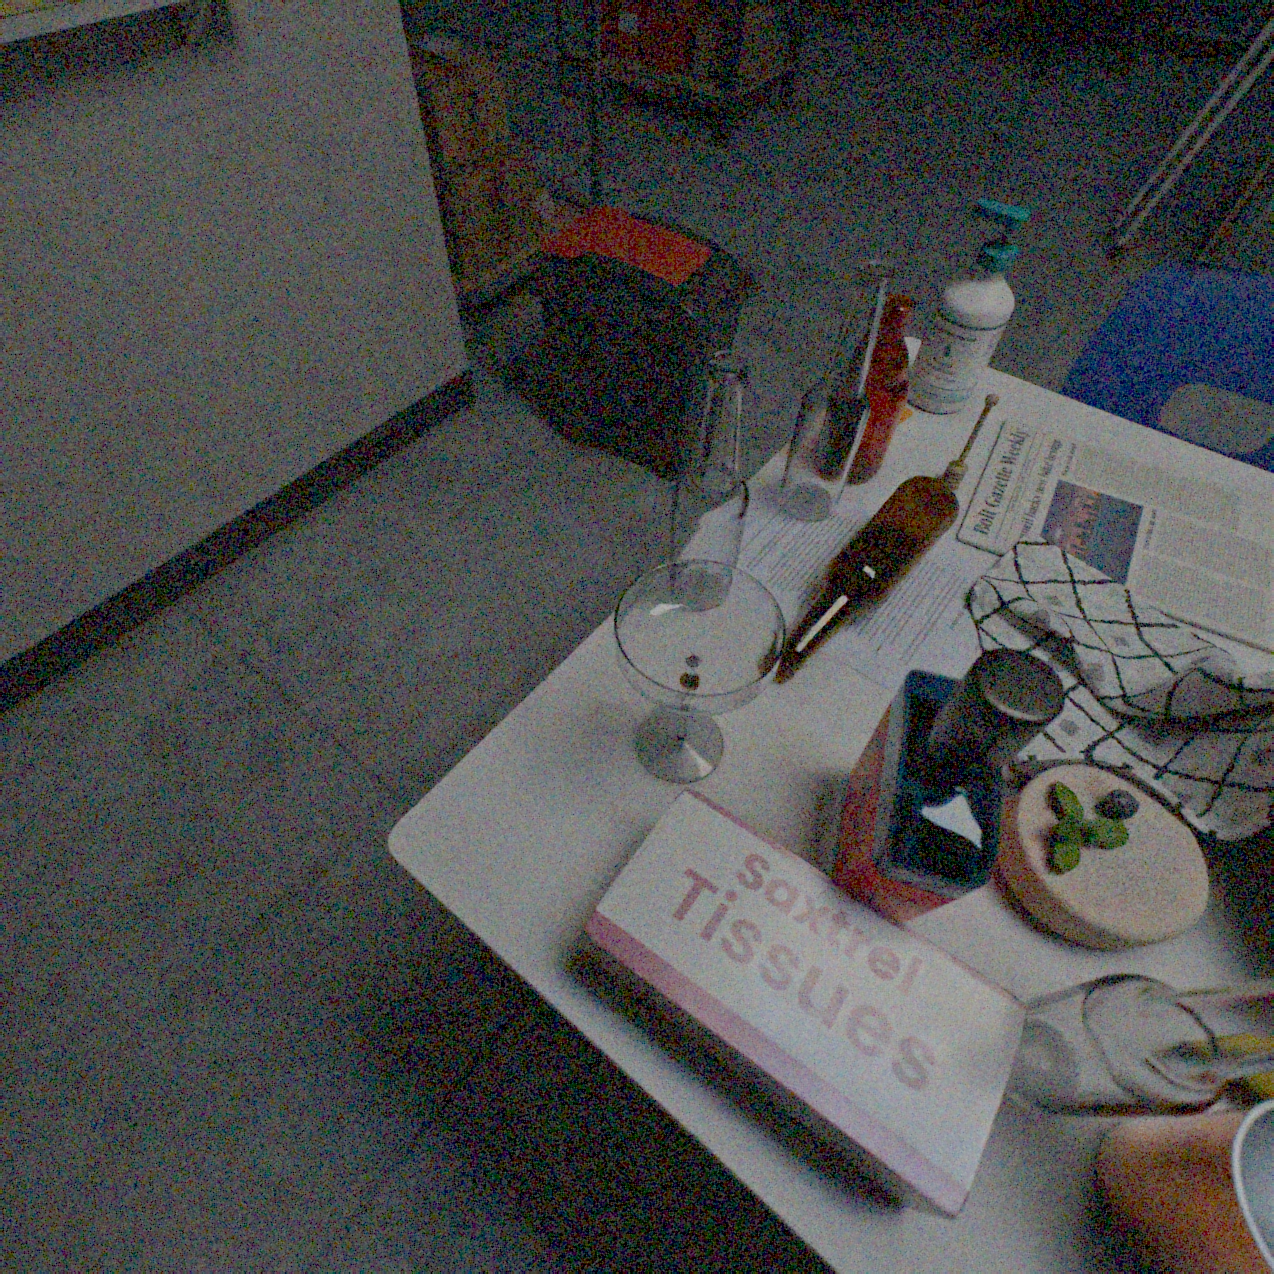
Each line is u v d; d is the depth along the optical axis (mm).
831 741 574
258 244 1325
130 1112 1043
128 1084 1062
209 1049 1087
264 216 1308
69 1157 1015
